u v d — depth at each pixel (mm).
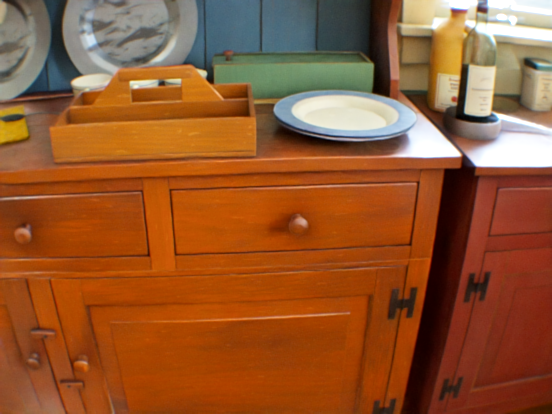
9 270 1018
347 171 983
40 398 1177
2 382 1151
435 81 1260
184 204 986
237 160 931
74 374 1150
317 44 1336
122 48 1276
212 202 989
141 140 916
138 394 1183
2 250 996
